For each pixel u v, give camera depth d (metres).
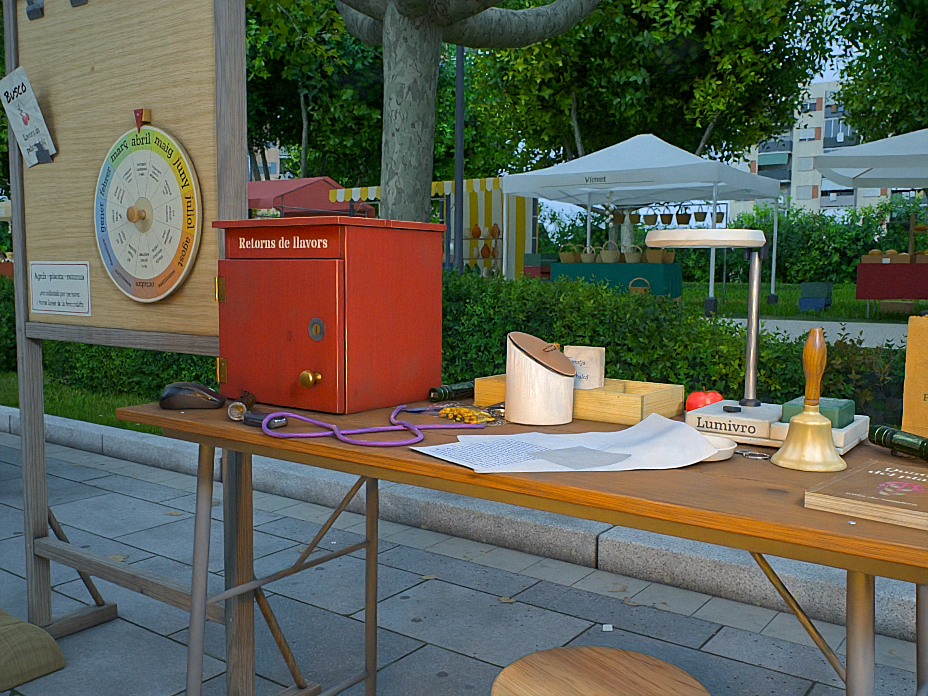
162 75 1.833
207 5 1.733
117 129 1.941
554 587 2.762
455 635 2.393
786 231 47.740
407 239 1.416
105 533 3.284
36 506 2.275
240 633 1.806
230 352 1.448
